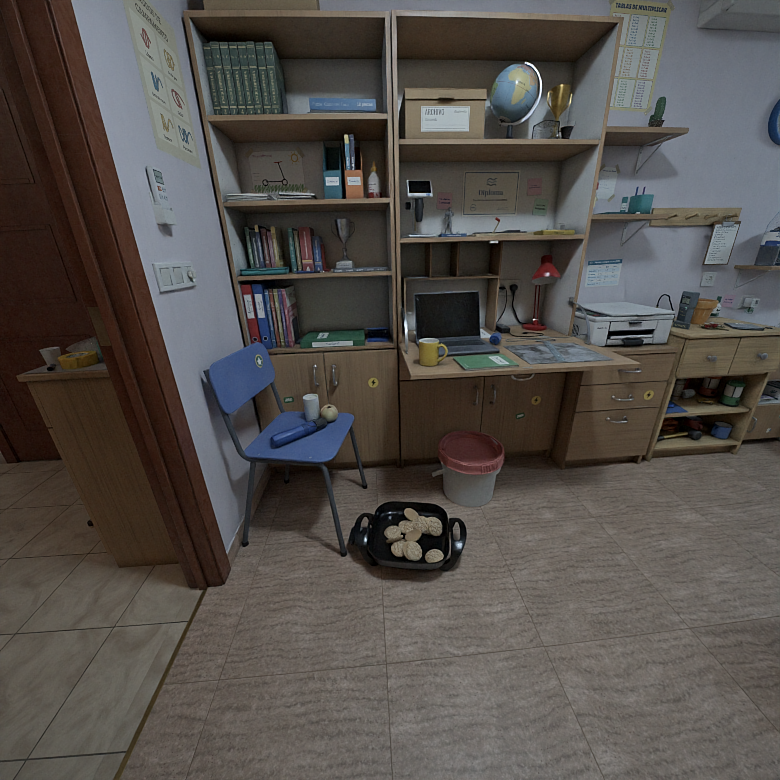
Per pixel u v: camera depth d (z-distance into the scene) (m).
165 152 1.030
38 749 0.824
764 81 1.612
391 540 1.300
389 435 1.820
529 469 1.877
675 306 2.023
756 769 0.757
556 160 1.629
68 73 0.680
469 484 1.553
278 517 1.582
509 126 1.458
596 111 1.389
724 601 1.137
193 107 1.221
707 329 1.702
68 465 1.147
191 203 1.179
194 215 1.197
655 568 1.269
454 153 1.478
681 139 1.684
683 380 1.913
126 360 0.898
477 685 0.941
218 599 1.204
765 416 1.942
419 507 1.492
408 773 0.780
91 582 1.275
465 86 1.509
